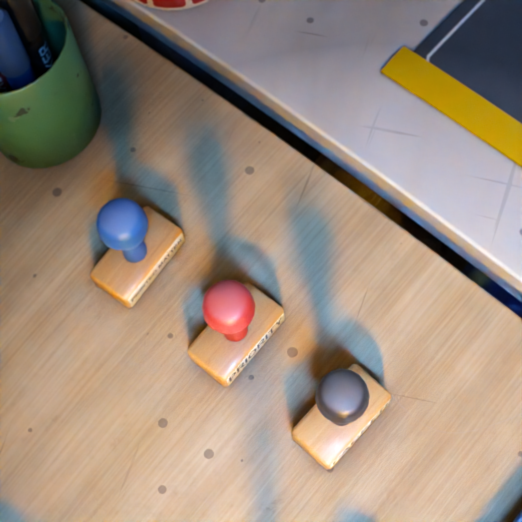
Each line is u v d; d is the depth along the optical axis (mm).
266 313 577
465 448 592
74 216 605
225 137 619
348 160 632
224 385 582
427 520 583
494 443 593
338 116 625
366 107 628
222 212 610
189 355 574
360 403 519
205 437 585
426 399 596
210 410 588
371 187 644
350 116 626
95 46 627
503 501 587
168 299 598
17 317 592
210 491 580
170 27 633
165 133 618
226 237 607
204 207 610
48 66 561
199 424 586
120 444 582
